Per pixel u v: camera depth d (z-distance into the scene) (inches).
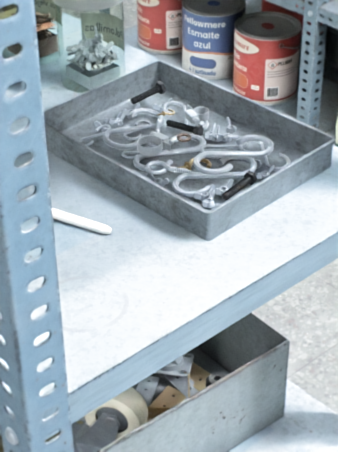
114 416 46.80
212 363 54.76
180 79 47.52
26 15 23.92
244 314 37.26
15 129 45.71
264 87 107.18
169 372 52.94
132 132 45.31
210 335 36.34
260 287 37.21
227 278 36.90
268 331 49.87
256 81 107.00
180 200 38.64
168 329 34.68
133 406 46.47
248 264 37.56
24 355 28.97
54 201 41.03
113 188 41.76
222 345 53.74
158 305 35.71
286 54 105.53
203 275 37.06
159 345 34.51
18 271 27.37
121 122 45.52
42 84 49.17
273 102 108.22
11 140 25.24
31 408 30.18
